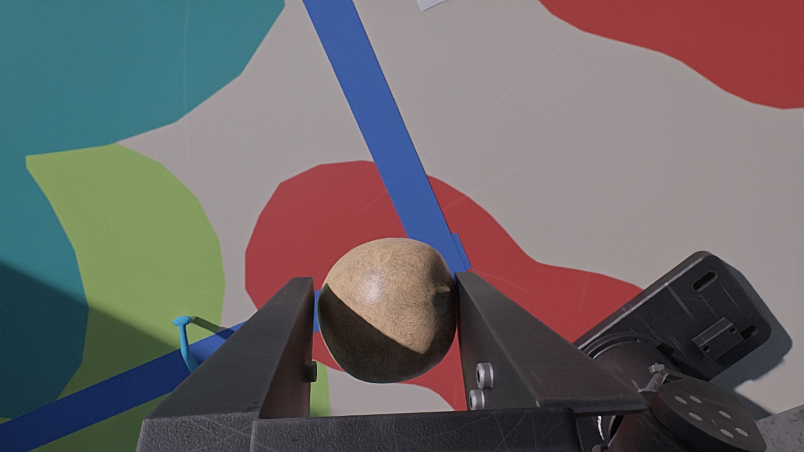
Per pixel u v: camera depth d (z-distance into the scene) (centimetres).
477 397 14.7
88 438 39.9
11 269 36.7
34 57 33.5
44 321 37.6
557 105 34.7
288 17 33.2
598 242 37.0
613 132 35.2
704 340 36.9
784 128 35.3
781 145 35.6
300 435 9.1
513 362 11.6
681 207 36.5
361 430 9.1
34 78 33.8
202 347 38.3
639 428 26.9
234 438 9.5
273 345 12.8
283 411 12.3
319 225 36.3
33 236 36.2
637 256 37.3
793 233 37.1
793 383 39.8
